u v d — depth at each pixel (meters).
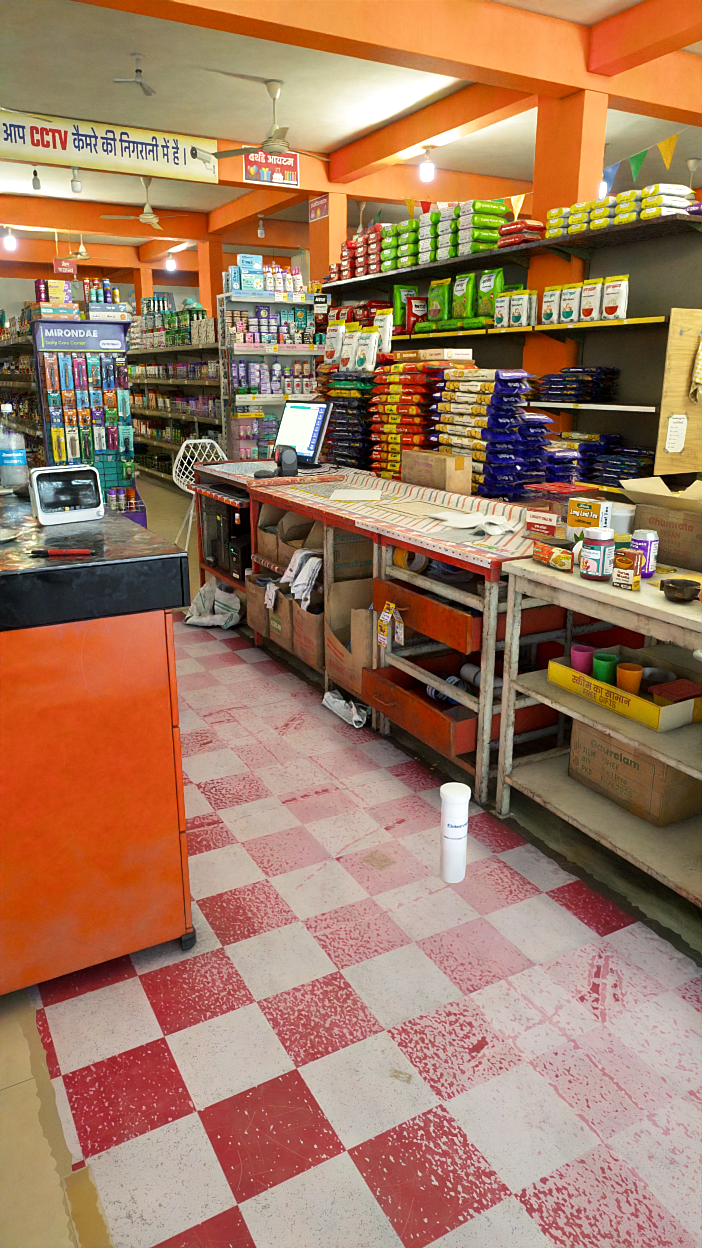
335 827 2.428
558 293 5.207
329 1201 1.331
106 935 1.807
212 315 11.267
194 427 8.425
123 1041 1.650
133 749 1.726
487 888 2.139
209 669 3.726
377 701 2.828
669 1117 1.480
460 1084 1.549
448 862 1.992
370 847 2.325
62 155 6.876
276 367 7.524
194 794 2.619
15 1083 1.553
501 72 4.868
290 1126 1.463
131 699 1.696
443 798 1.953
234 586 4.251
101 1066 1.591
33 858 1.681
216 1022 1.698
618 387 5.369
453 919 2.018
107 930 1.805
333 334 4.704
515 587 2.273
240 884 2.157
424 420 3.880
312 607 3.569
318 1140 1.437
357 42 4.425
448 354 3.985
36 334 5.827
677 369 4.602
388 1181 1.364
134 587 1.640
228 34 5.167
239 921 2.011
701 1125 1.464
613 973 1.836
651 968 1.851
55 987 1.796
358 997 1.766
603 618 1.999
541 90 5.179
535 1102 1.511
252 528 3.869
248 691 3.468
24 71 5.794
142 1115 1.486
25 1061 1.603
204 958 1.884
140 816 1.773
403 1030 1.677
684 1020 1.702
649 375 5.141
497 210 5.851
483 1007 1.738
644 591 1.975
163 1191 1.347
